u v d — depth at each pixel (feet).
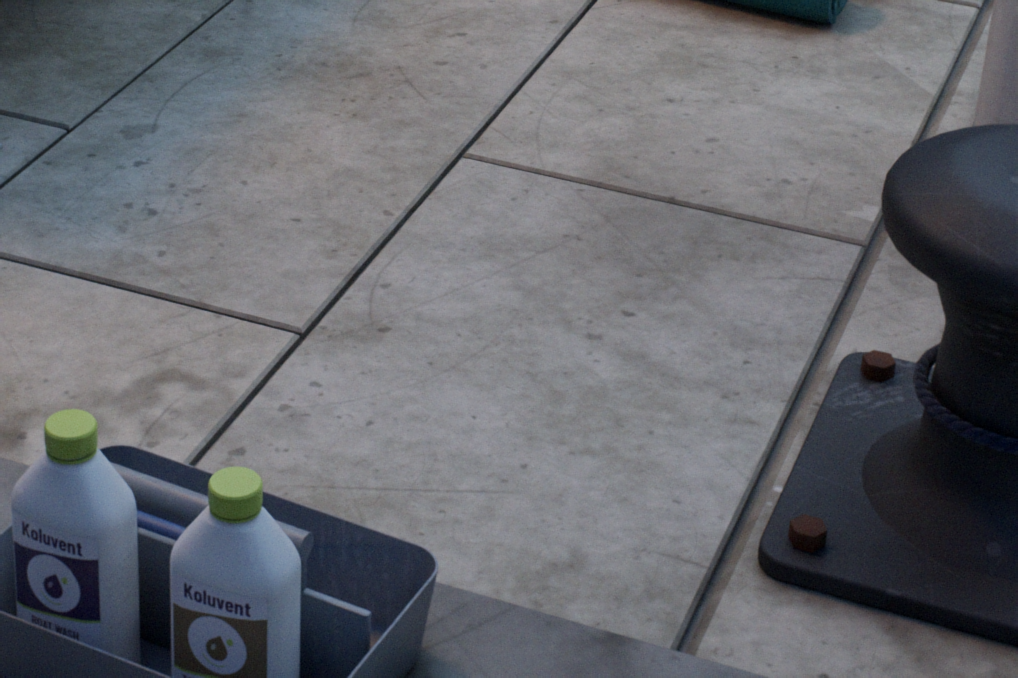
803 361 7.733
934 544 6.700
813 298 8.105
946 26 10.273
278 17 10.056
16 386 7.397
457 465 7.114
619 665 6.283
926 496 6.792
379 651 5.884
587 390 7.520
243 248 8.246
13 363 7.516
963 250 6.225
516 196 8.687
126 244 8.238
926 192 6.439
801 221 8.605
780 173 8.944
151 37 9.824
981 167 6.474
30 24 9.891
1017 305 6.164
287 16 10.069
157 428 7.219
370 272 8.139
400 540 6.243
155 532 6.343
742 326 7.917
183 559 5.676
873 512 6.862
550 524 6.865
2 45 9.690
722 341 7.825
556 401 7.454
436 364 7.622
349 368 7.578
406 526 6.826
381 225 8.438
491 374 7.581
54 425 5.799
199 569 5.656
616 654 6.323
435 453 7.166
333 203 8.572
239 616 5.663
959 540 6.678
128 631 6.024
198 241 8.278
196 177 8.710
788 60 9.882
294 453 7.135
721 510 6.963
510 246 8.345
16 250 8.168
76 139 8.947
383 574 6.304
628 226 8.515
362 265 8.208
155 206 8.496
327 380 7.509
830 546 6.704
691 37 10.055
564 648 6.336
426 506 6.919
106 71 9.508
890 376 7.514
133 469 6.601
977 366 6.584
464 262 8.229
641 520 6.901
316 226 8.411
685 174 8.903
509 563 6.689
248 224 8.404
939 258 6.266
